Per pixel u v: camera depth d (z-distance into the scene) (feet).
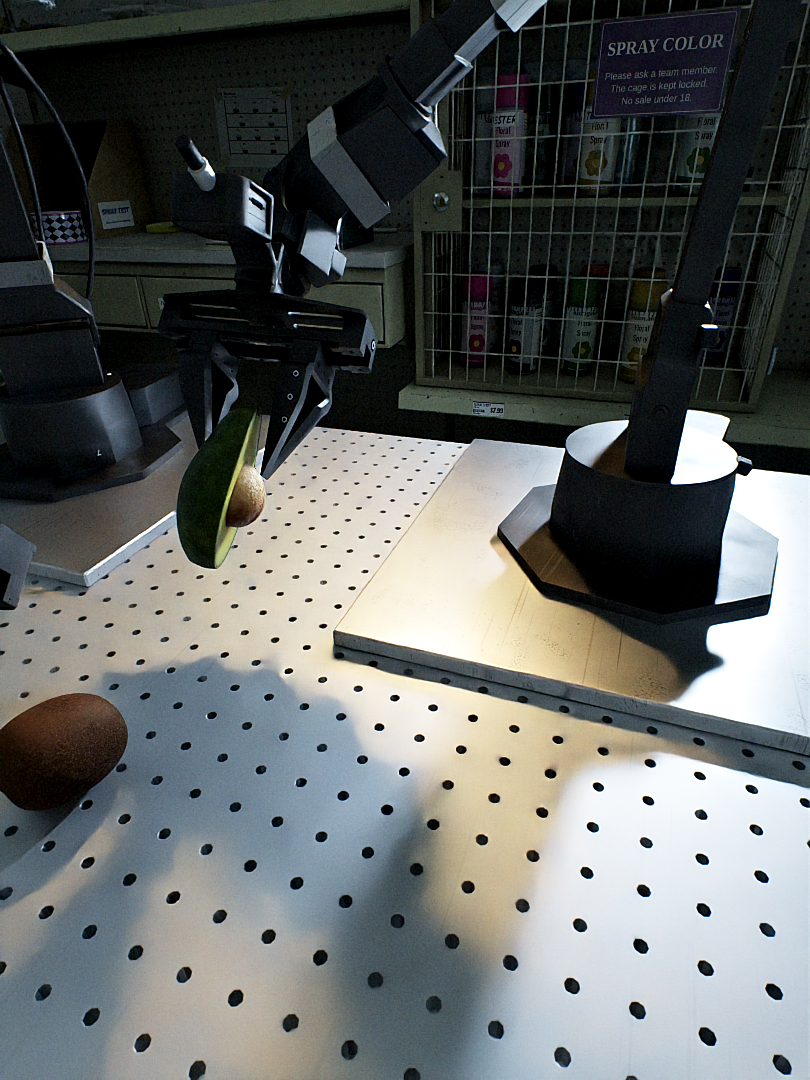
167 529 1.913
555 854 0.993
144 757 1.178
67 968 0.868
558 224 4.792
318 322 1.425
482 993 0.829
